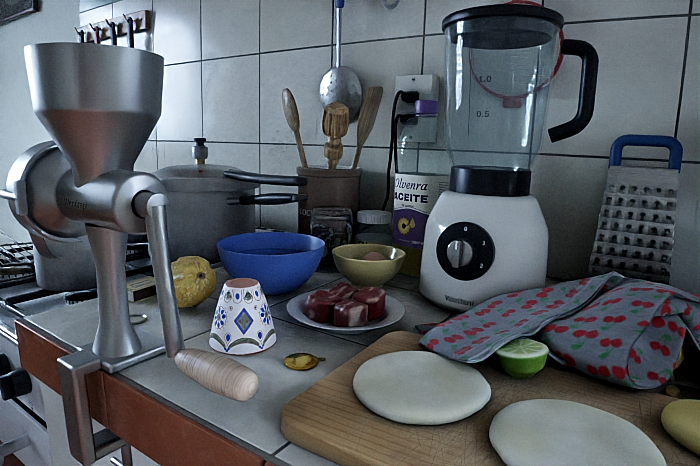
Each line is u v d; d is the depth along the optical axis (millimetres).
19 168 411
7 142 1886
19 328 512
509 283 551
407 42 832
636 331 372
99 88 350
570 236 729
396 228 746
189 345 474
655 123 641
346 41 902
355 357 424
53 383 480
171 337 378
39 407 598
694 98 610
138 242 995
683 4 599
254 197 794
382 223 796
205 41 1119
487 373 400
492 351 392
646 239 585
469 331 453
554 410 325
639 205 586
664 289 414
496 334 431
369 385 357
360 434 311
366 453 292
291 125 818
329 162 810
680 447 297
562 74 699
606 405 350
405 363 394
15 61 1743
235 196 854
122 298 425
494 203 552
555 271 749
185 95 1188
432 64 812
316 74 952
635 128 656
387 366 389
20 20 1676
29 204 413
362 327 494
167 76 1218
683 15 602
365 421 326
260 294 473
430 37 807
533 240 552
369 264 637
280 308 588
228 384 335
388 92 868
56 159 422
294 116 801
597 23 662
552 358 408
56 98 347
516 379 390
